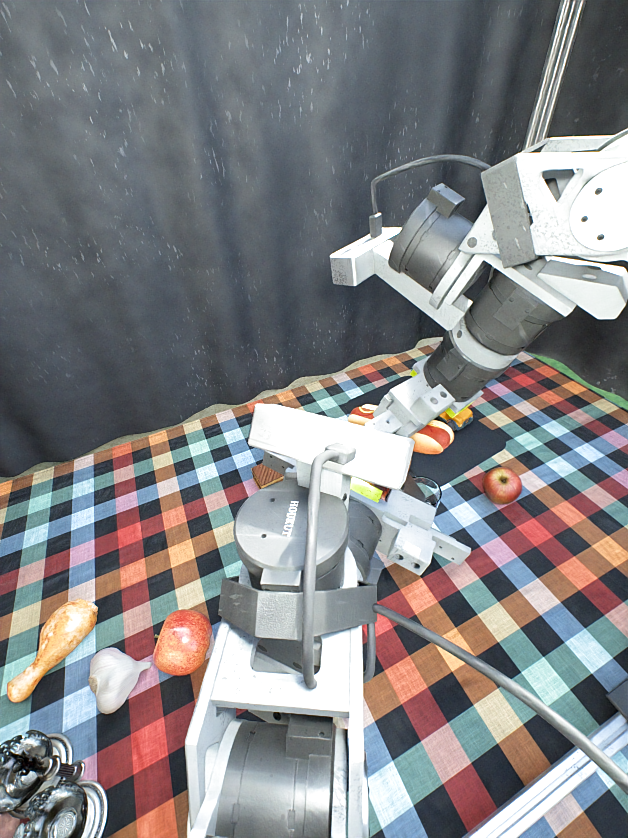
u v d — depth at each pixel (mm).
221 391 858
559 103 746
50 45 446
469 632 494
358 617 190
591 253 211
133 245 605
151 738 431
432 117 682
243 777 171
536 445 732
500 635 489
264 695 172
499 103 715
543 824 365
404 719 431
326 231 727
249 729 193
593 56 669
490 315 278
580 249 213
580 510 620
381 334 963
